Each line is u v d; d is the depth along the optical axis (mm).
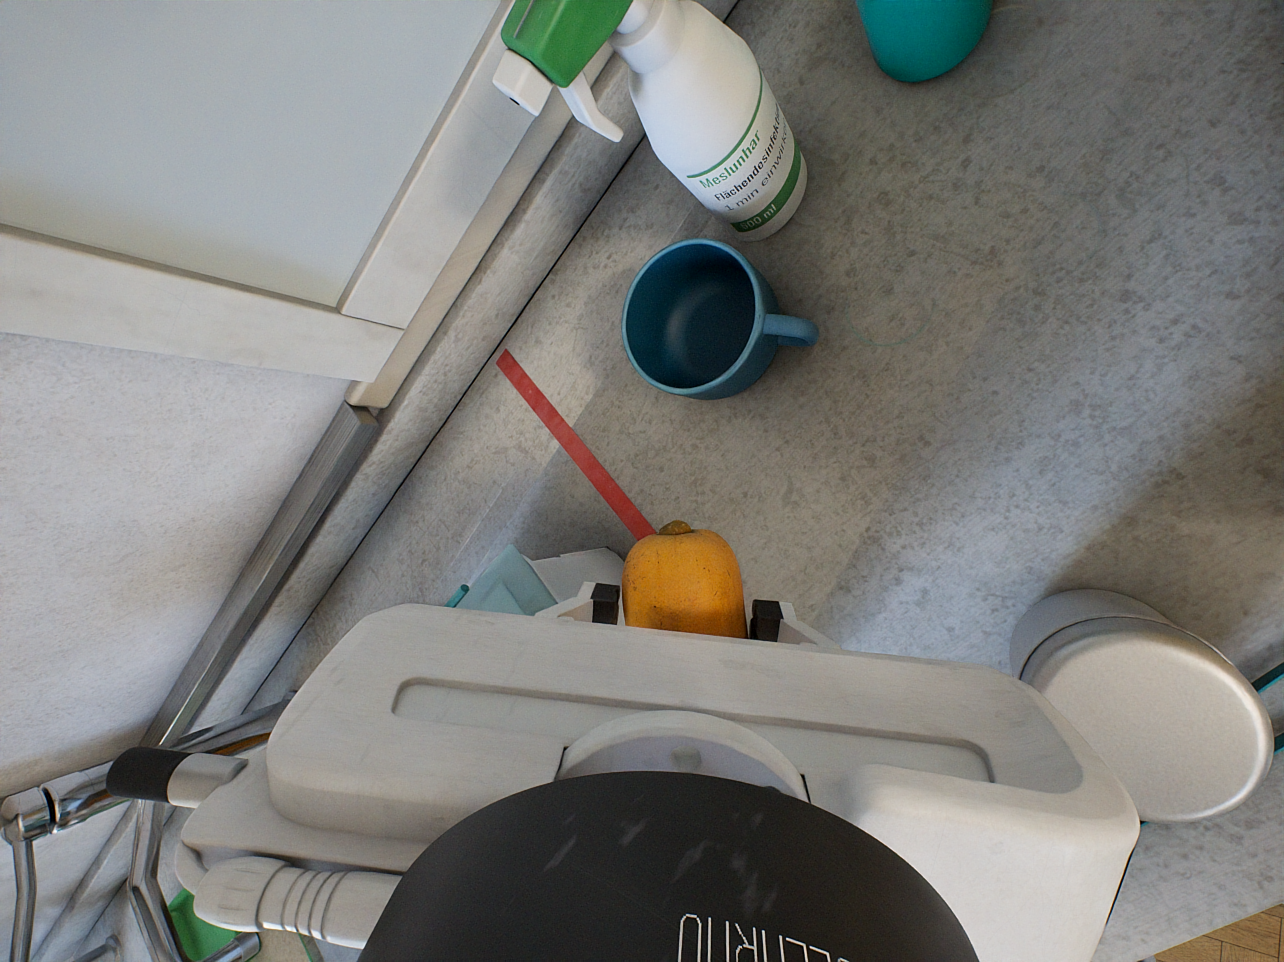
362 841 118
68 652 517
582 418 500
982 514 362
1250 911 311
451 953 63
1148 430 322
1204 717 236
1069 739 136
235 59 272
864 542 395
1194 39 307
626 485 482
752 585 434
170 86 264
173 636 595
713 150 304
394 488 607
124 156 273
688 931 60
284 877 109
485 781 119
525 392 528
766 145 329
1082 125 331
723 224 400
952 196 362
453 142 360
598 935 60
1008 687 161
